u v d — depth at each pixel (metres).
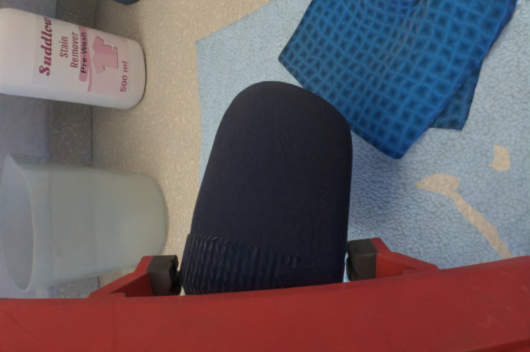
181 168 0.368
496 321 0.082
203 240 0.141
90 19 0.492
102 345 0.085
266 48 0.302
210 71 0.342
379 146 0.229
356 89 0.246
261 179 0.139
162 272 0.140
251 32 0.312
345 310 0.094
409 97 0.213
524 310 0.084
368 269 0.144
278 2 0.294
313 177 0.142
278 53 0.295
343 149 0.153
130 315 0.097
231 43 0.326
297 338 0.085
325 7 0.261
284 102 0.145
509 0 0.178
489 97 0.199
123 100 0.397
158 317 0.096
